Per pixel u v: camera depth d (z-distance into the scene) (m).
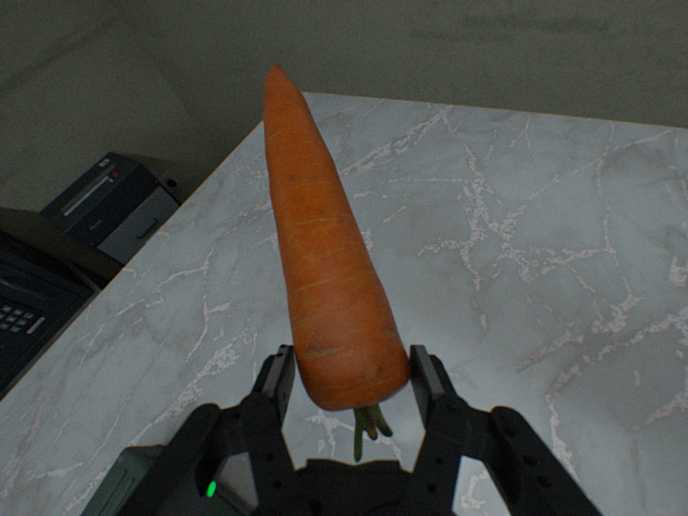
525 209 0.344
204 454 0.110
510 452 0.094
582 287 0.285
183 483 0.089
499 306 0.295
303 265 0.147
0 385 0.901
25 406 0.373
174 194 1.519
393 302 0.325
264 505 0.075
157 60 1.203
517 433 0.098
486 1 0.517
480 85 0.637
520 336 0.276
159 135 1.356
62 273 0.993
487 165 0.393
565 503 0.077
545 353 0.263
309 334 0.139
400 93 0.754
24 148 1.003
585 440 0.226
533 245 0.319
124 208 1.079
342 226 0.155
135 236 1.144
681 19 0.415
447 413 0.107
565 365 0.255
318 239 0.148
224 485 0.271
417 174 0.415
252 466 0.085
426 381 0.125
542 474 0.084
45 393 0.376
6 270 0.823
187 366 0.346
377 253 0.363
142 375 0.355
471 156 0.408
